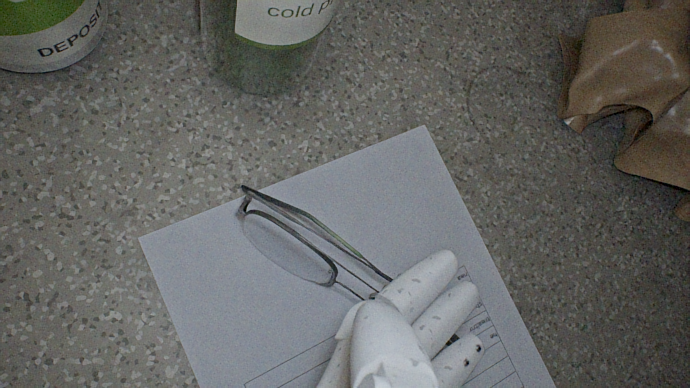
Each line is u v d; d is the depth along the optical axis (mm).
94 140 227
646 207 308
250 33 196
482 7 311
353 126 265
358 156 262
